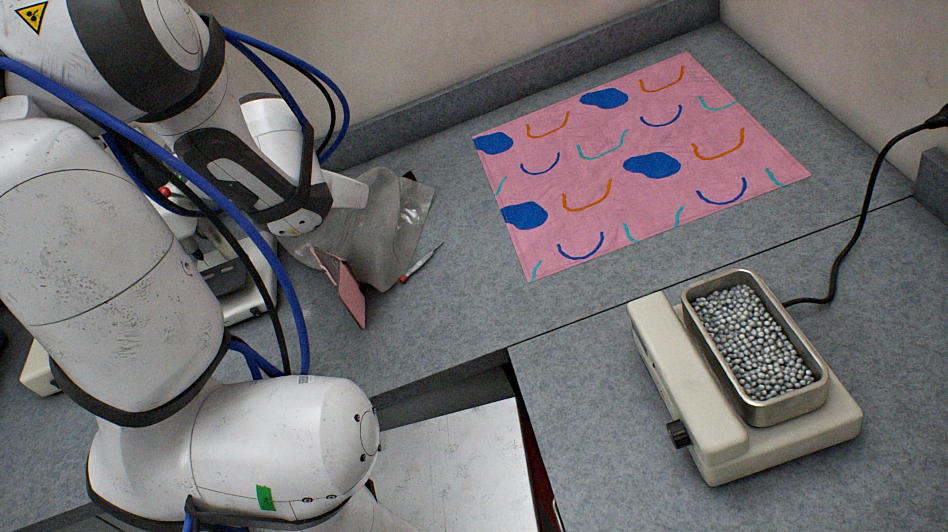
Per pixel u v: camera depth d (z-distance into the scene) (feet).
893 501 2.227
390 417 3.453
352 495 1.869
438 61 4.292
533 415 2.866
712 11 4.381
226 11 3.821
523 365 3.056
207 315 1.567
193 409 1.753
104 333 1.391
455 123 4.549
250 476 1.648
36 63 1.331
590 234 3.476
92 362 1.423
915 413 2.392
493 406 3.002
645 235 3.354
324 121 4.410
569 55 4.382
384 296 3.646
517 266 3.488
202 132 2.063
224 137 2.101
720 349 2.478
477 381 3.399
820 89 3.560
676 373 2.419
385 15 4.023
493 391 3.485
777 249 3.053
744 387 2.360
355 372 3.342
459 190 4.068
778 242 3.078
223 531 1.904
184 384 1.543
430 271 3.666
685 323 2.669
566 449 2.713
